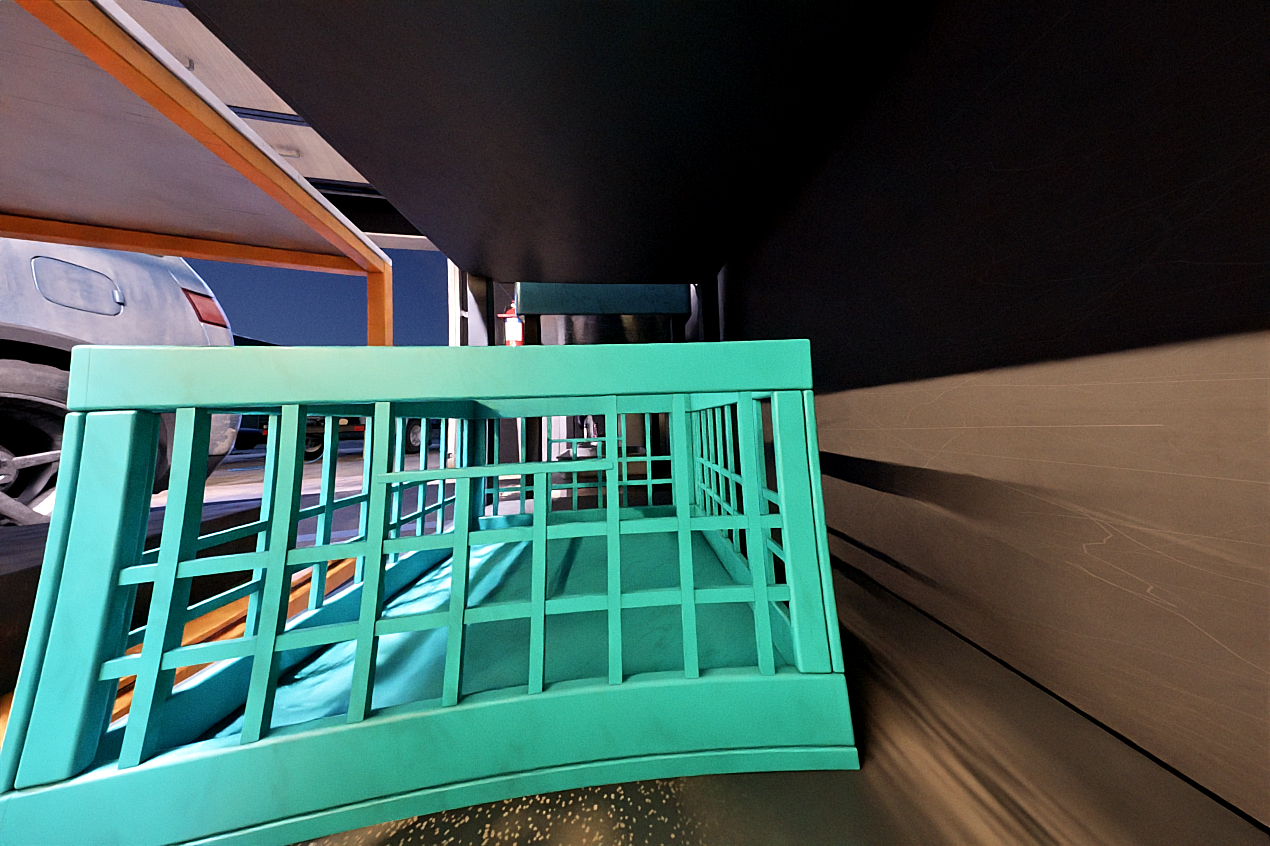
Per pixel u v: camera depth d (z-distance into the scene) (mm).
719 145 415
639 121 380
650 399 499
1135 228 205
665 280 783
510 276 733
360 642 162
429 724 160
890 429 352
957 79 297
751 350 181
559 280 767
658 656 225
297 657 247
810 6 297
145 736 157
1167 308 195
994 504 268
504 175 452
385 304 736
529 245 613
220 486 3035
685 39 310
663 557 376
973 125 283
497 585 332
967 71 290
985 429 271
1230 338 180
